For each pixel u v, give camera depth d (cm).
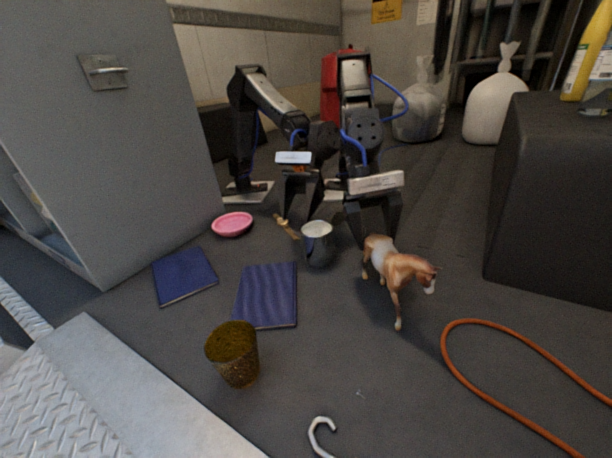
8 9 42.4
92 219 58.1
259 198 100.5
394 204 48.3
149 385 42.3
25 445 38.8
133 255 67.2
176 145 70.7
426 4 238.6
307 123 68.8
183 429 36.5
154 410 38.9
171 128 68.6
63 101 50.2
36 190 49.6
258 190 105.2
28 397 44.0
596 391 35.8
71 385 43.5
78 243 56.9
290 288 57.6
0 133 44.4
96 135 55.6
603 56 51.6
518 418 34.1
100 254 60.9
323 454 32.6
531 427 33.3
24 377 46.9
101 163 57.4
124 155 60.8
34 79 46.4
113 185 60.2
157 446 35.0
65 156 52.1
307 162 58.6
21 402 43.7
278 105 69.4
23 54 44.7
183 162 73.4
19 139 46.4
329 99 163.5
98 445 36.3
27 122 46.8
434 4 235.9
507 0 187.0
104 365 46.0
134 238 66.6
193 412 38.2
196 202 79.6
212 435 35.6
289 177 67.8
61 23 47.8
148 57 60.7
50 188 51.2
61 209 53.3
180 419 37.6
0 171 72.2
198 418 37.5
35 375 46.6
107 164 58.3
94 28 51.7
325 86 161.9
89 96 53.3
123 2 54.7
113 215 61.5
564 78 187.4
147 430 36.7
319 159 67.6
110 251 62.5
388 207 49.4
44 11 45.7
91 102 53.7
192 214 79.3
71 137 52.3
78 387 43.0
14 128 45.7
